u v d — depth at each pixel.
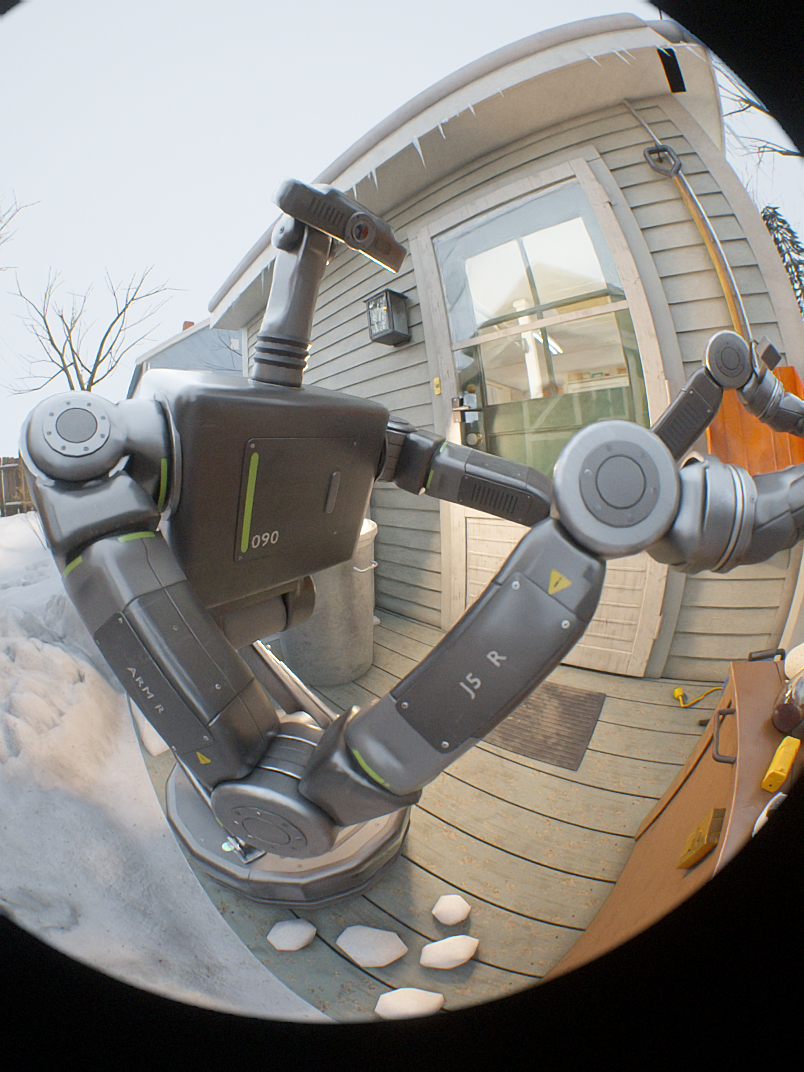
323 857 0.290
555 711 0.769
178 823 0.331
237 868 0.252
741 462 0.495
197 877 0.299
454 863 0.339
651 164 0.492
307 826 0.129
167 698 0.164
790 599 0.291
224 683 0.190
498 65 0.587
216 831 0.330
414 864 0.361
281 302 0.345
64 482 0.193
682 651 0.644
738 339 0.165
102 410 0.228
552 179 0.845
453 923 0.161
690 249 0.544
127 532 0.211
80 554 0.182
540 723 0.738
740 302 0.432
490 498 0.446
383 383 1.792
